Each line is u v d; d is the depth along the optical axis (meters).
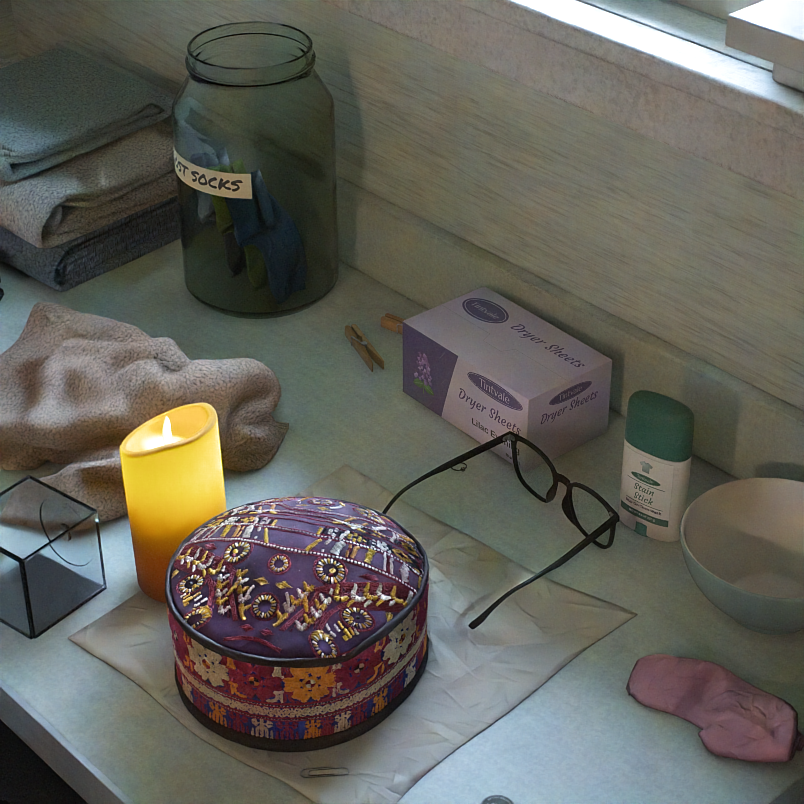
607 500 1.506
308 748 1.258
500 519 1.485
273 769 1.244
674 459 1.412
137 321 1.750
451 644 1.355
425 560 1.304
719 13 1.437
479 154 1.648
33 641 1.360
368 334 1.728
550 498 1.483
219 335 1.728
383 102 1.724
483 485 1.524
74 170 1.827
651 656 1.324
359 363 1.685
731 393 1.495
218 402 1.514
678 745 1.265
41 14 2.150
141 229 1.850
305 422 1.604
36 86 1.912
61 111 1.860
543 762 1.252
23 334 1.704
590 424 1.568
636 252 1.542
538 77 1.527
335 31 1.738
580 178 1.560
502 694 1.308
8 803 2.164
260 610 1.233
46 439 1.507
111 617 1.382
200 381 1.497
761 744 1.241
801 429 1.450
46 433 1.505
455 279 1.715
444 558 1.441
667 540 1.456
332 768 1.243
